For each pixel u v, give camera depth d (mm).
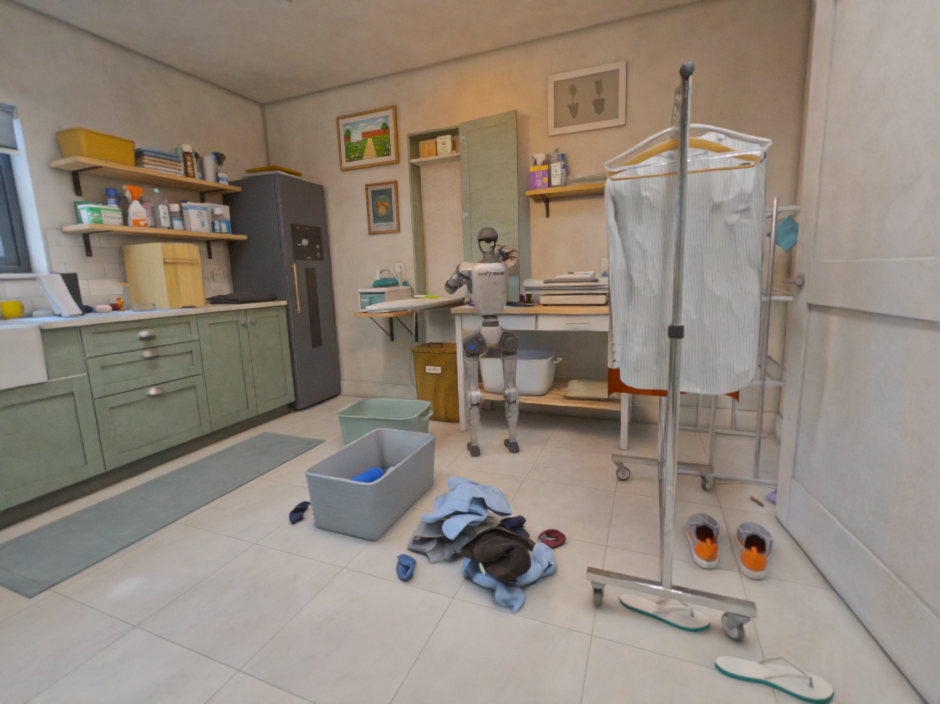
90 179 2677
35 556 1736
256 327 3133
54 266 2519
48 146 2487
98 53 2697
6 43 2315
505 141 2849
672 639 1258
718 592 1433
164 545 1792
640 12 2631
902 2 1146
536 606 1399
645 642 1251
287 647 1275
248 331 3062
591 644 1250
